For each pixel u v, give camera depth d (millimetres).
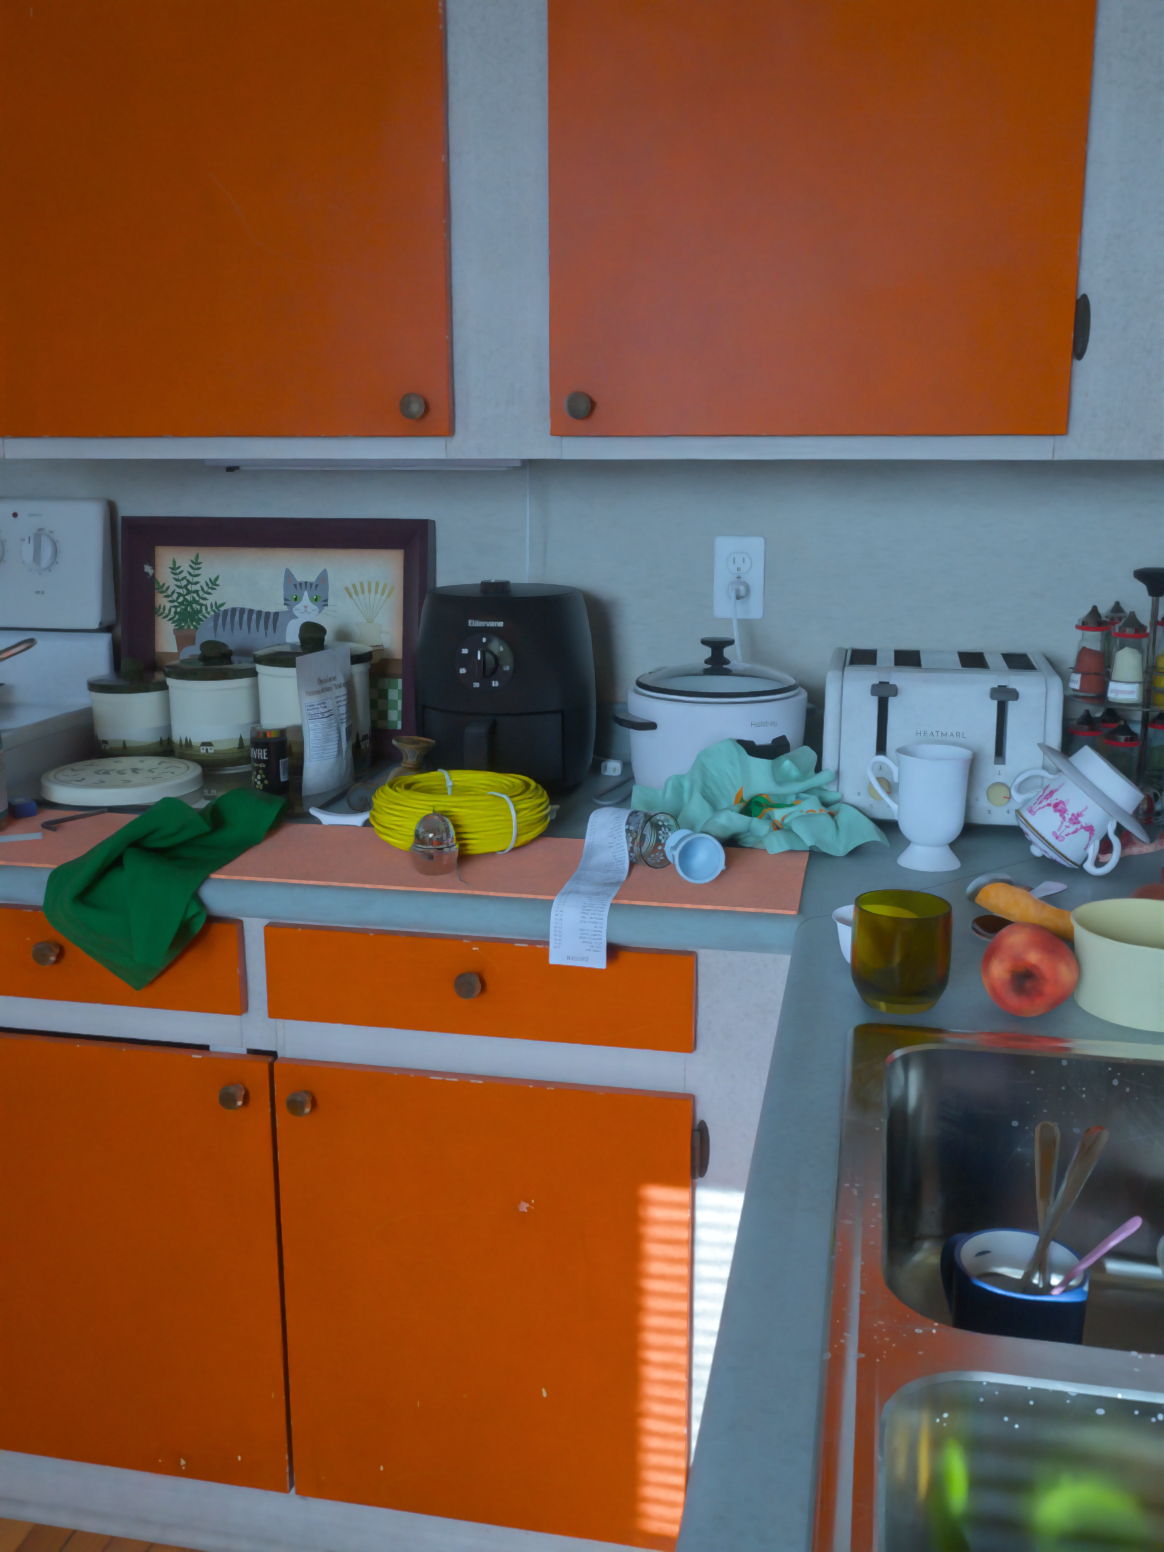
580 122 1511
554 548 2042
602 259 1536
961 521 1922
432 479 2057
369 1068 1562
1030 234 1446
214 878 1522
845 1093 1010
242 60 1569
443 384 1599
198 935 1562
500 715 1807
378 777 1984
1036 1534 714
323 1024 1576
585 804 1835
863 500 1942
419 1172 1568
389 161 1560
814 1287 785
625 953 1466
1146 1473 698
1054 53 1408
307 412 1637
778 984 1460
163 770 1899
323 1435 1667
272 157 1585
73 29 1600
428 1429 1635
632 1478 1594
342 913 1475
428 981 1518
